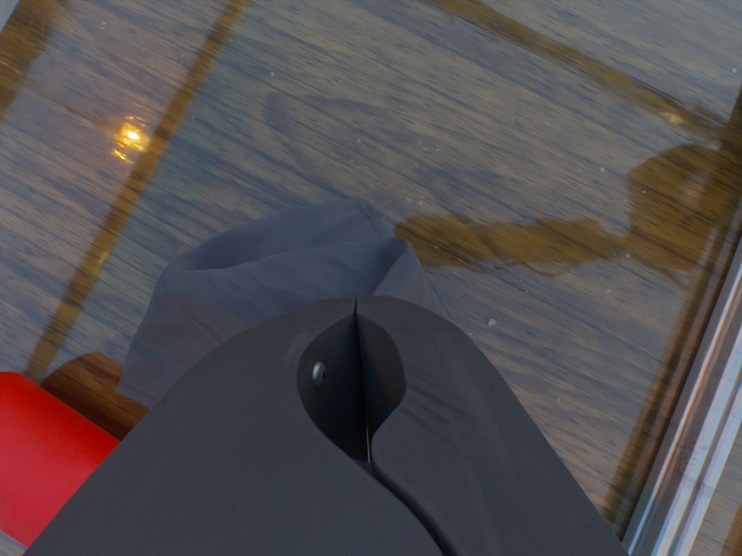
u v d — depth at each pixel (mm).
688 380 191
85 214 206
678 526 174
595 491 192
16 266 205
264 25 209
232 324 169
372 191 202
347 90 206
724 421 174
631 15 204
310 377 69
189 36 209
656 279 196
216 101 207
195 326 184
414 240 201
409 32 206
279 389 52
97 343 202
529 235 199
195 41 209
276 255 177
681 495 171
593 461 193
